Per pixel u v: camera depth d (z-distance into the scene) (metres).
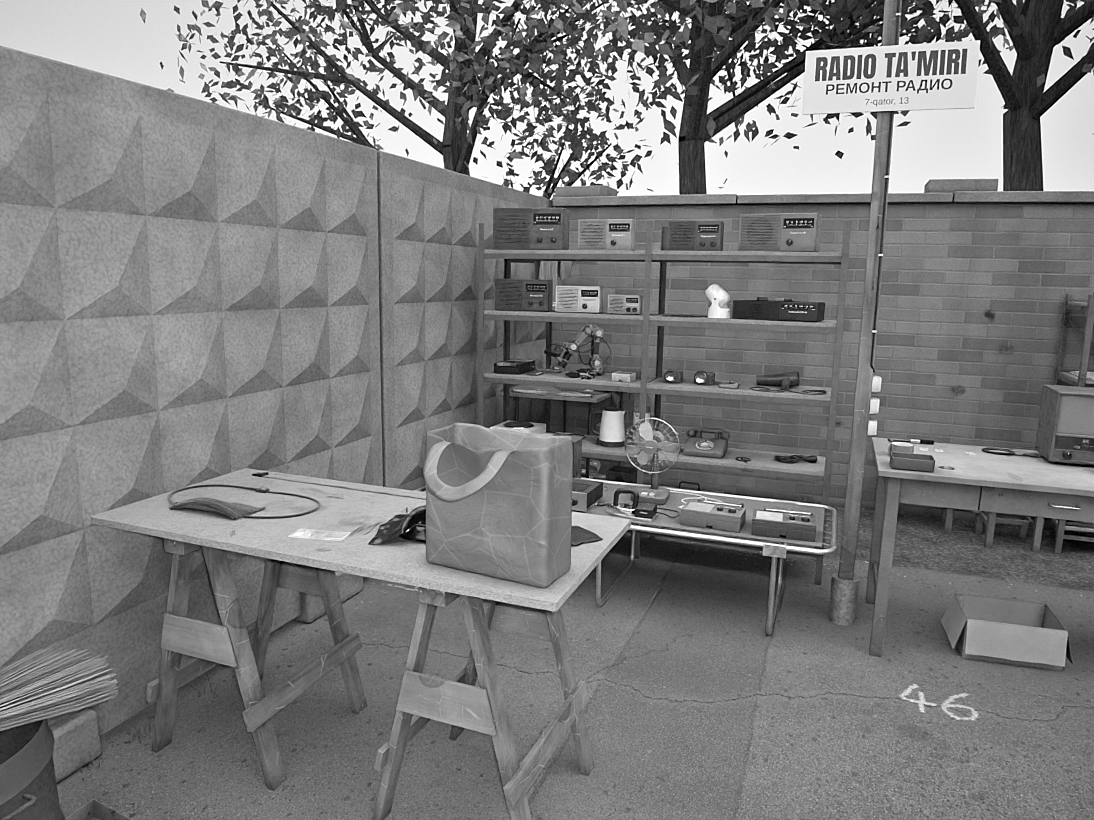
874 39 6.792
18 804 1.409
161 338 2.350
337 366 3.210
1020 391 4.457
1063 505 2.614
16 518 1.936
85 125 2.036
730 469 3.706
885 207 2.909
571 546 1.933
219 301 2.567
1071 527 4.049
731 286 4.975
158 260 2.313
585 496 3.313
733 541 3.020
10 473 1.919
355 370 3.338
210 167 2.473
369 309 3.412
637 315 3.821
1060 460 2.889
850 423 4.840
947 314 4.537
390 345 3.597
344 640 2.469
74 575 2.116
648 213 5.096
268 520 2.090
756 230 3.582
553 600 1.604
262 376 2.767
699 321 3.648
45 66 1.924
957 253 4.465
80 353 2.089
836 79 2.889
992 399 4.519
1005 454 3.055
